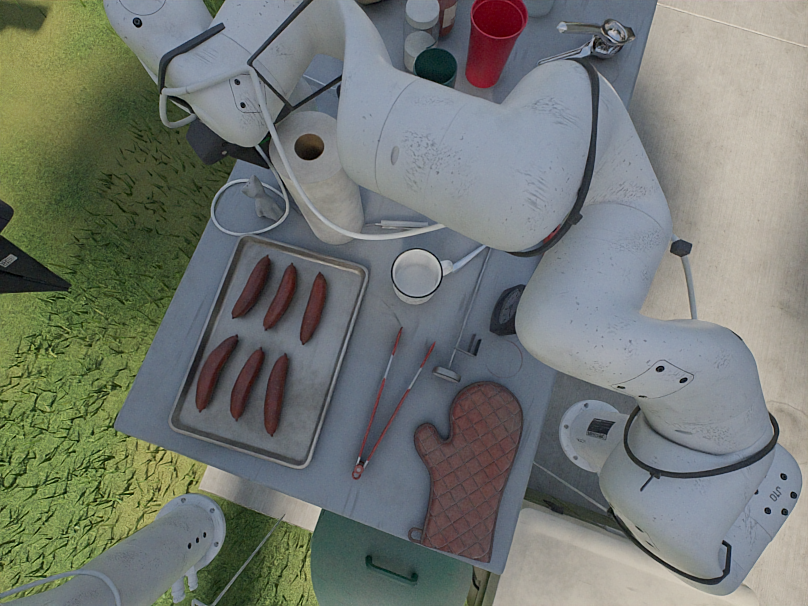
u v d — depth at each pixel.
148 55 0.286
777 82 1.616
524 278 0.691
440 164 0.217
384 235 0.334
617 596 0.907
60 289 0.456
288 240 0.701
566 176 0.205
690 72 1.622
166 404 0.647
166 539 0.503
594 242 0.264
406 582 0.807
